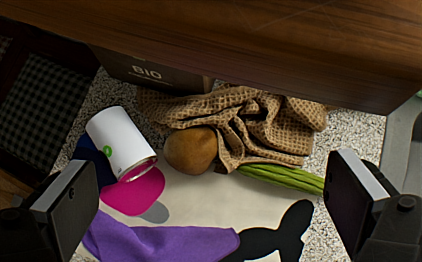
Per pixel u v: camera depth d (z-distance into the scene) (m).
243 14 0.062
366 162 0.088
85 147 0.595
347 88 0.061
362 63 0.053
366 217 0.062
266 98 0.535
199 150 0.490
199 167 0.489
